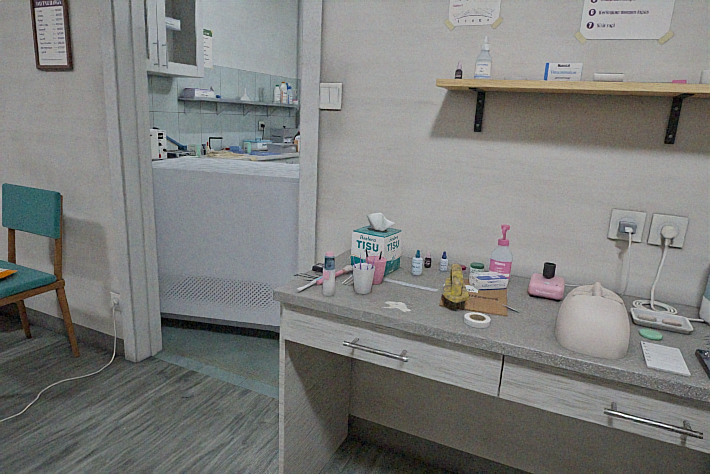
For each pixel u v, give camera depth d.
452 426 1.678
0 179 2.522
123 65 2.022
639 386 0.922
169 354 2.431
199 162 2.753
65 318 2.276
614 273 1.357
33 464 1.640
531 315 1.171
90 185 2.225
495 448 1.625
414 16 1.447
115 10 1.949
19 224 2.258
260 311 2.510
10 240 2.338
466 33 1.394
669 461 1.396
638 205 1.297
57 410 1.938
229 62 4.151
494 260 1.400
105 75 2.025
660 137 1.244
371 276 1.247
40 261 2.517
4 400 1.982
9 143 2.425
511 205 1.440
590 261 1.378
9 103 2.360
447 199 1.519
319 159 1.685
